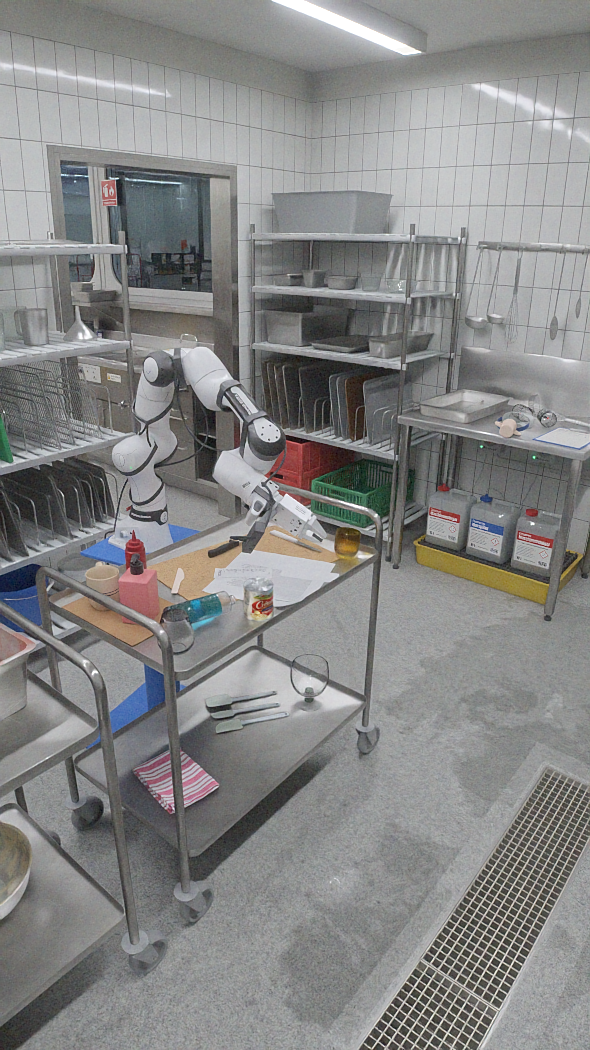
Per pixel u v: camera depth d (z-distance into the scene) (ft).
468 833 7.033
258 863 6.667
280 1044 5.069
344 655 10.113
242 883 6.447
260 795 6.332
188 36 10.730
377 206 12.233
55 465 10.091
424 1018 5.280
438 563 12.687
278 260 13.838
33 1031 5.098
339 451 14.748
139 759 6.850
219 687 7.994
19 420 9.270
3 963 4.800
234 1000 5.388
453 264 12.555
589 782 7.708
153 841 6.894
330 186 13.692
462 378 13.087
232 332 13.330
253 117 12.286
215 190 12.522
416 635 10.647
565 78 10.399
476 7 9.149
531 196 11.303
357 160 13.136
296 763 6.730
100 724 4.466
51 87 9.243
